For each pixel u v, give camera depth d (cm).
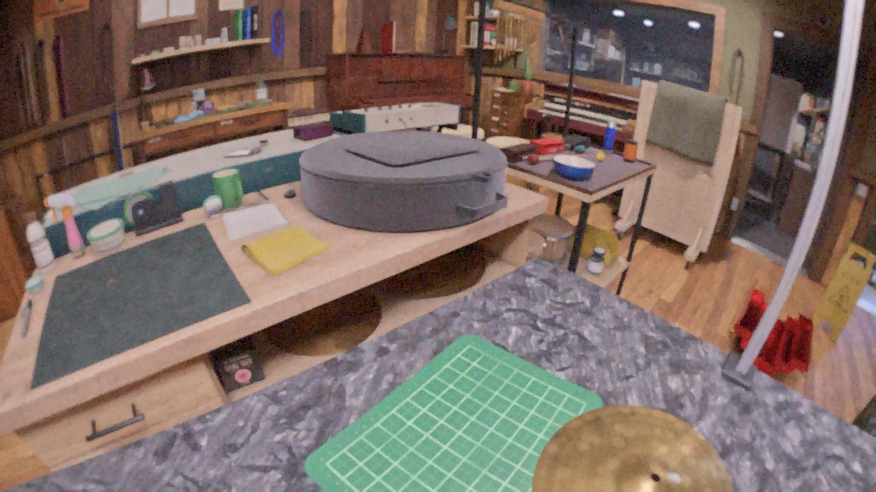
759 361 137.7
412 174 81.7
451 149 96.8
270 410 40.0
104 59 182.6
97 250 68.7
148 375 49.5
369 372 47.2
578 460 34.8
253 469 32.5
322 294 67.4
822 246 211.2
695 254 226.3
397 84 344.9
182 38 213.6
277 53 288.9
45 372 35.6
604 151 164.1
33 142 160.7
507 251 127.9
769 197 360.5
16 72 129.5
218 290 61.4
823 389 121.7
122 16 177.3
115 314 51.4
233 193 94.0
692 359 49.1
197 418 36.8
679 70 592.7
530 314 59.4
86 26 158.5
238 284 63.5
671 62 613.6
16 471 64.6
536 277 69.2
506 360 49.8
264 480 31.6
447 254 127.8
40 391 32.6
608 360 49.9
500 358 50.1
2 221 118.9
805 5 157.0
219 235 81.1
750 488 28.0
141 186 87.3
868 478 22.1
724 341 165.7
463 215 83.7
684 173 227.0
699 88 590.0
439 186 80.8
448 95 380.1
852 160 170.5
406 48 378.6
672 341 53.1
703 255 255.5
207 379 58.6
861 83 147.3
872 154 154.5
